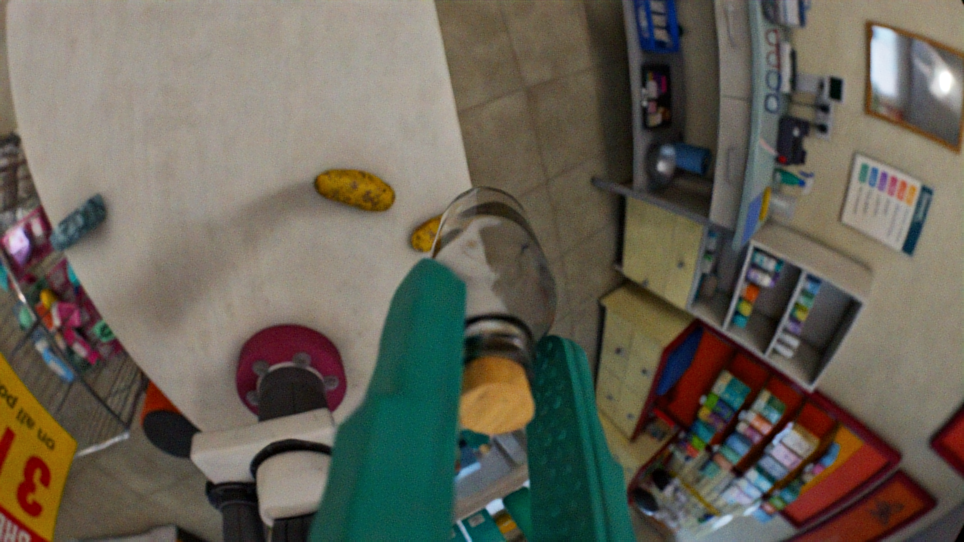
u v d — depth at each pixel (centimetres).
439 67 36.6
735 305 125.2
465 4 96.7
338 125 34.2
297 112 31.3
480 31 104.1
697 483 208.5
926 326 38.9
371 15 29.9
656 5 93.8
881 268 61.9
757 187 84.8
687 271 144.5
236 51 24.6
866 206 63.9
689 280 145.0
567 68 127.4
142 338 29.7
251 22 23.9
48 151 14.3
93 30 12.6
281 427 28.0
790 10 51.4
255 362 35.6
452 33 100.3
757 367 139.8
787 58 62.0
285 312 40.1
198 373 36.1
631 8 94.6
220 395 39.1
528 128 131.9
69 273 31.8
